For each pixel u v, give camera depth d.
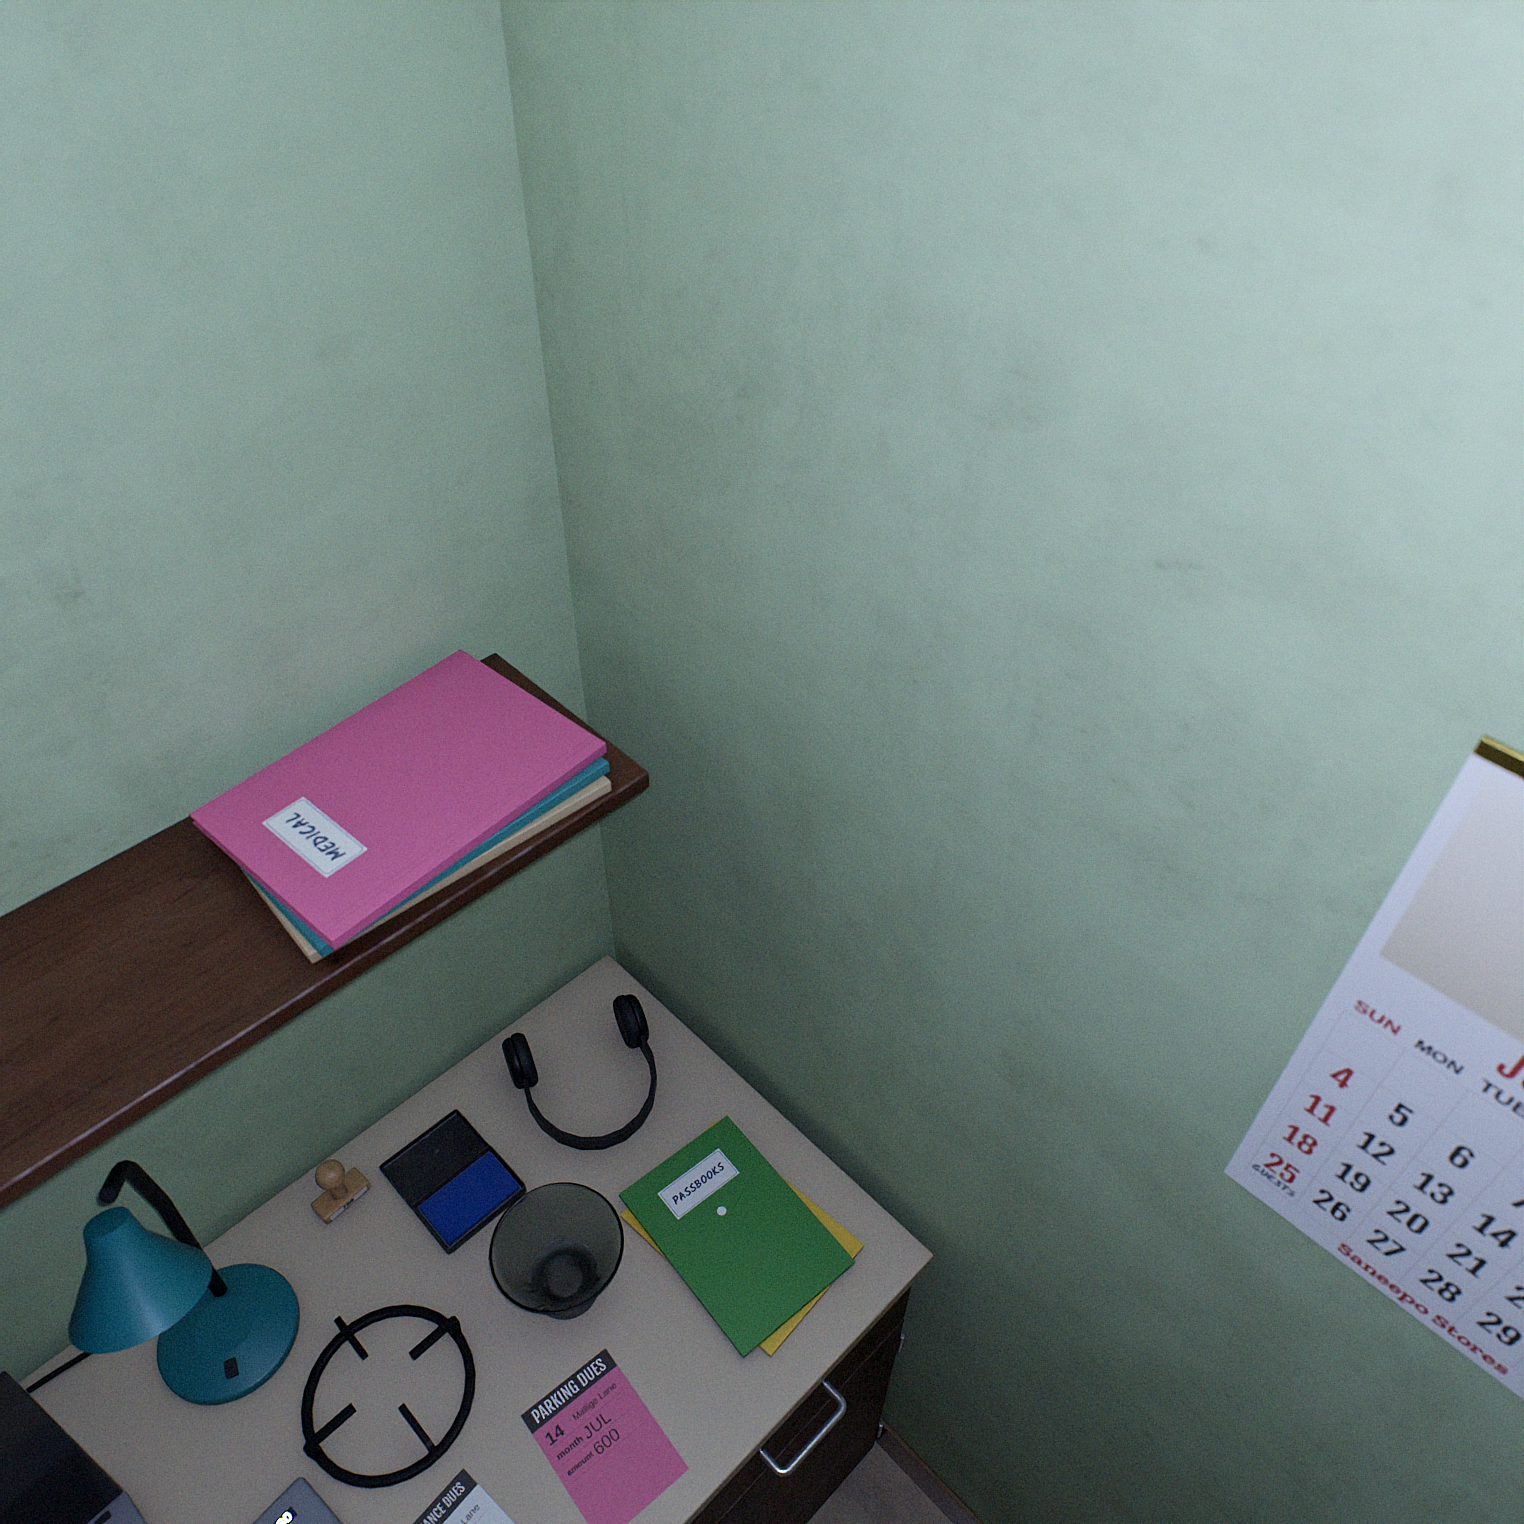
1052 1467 1.471
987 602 0.822
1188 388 0.637
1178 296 0.616
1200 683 0.726
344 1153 1.442
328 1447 1.217
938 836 0.997
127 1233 0.997
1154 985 0.893
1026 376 0.708
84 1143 0.843
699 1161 1.425
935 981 1.113
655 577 1.119
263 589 0.994
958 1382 1.556
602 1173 1.428
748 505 0.963
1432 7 0.480
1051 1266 1.221
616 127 0.857
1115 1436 1.306
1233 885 0.787
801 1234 1.364
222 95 0.784
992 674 0.854
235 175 0.814
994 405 0.735
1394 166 0.517
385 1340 1.291
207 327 0.853
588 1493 1.190
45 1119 0.848
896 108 0.682
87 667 0.921
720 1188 1.401
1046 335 0.684
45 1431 1.092
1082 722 0.813
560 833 1.051
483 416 1.061
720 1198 1.393
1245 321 0.597
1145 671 0.752
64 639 0.896
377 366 0.963
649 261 0.903
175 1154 1.269
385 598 1.088
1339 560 0.623
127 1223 0.999
